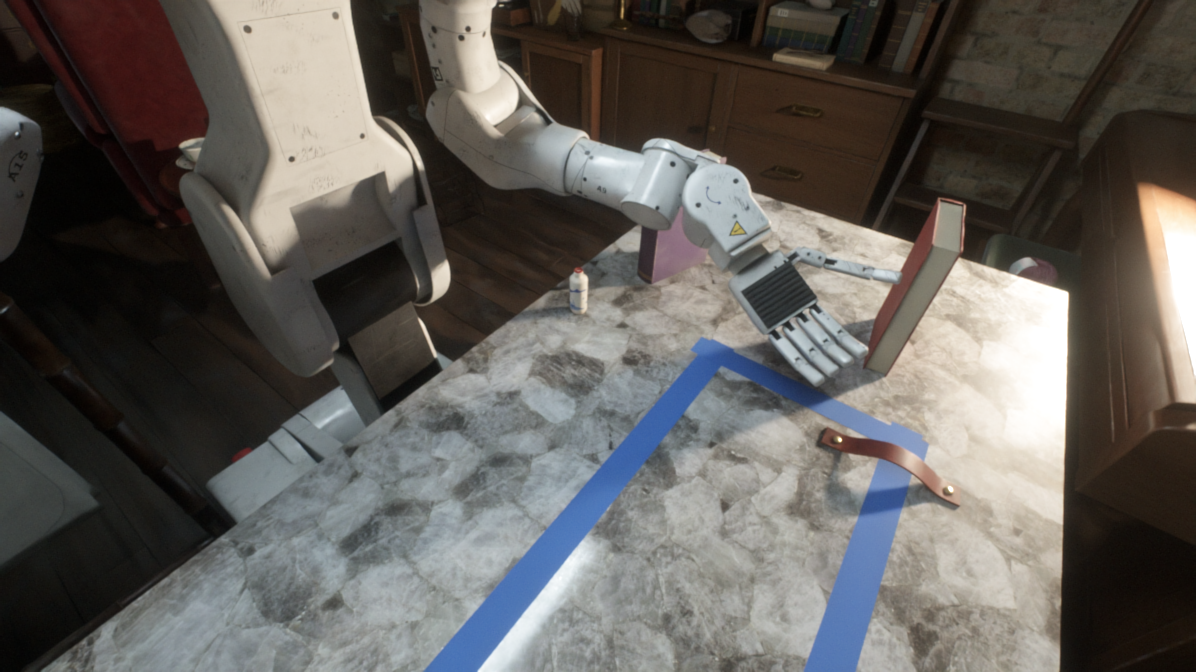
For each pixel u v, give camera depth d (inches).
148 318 72.39
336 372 27.74
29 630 42.87
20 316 25.03
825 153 71.19
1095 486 27.73
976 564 20.69
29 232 87.87
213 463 55.30
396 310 26.06
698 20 71.72
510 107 27.85
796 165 74.47
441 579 19.60
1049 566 20.73
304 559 20.01
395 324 26.22
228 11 14.60
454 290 79.42
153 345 68.43
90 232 88.45
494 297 78.44
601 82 87.01
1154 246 35.72
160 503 51.69
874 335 29.50
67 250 84.21
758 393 27.27
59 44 54.00
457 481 22.77
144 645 17.65
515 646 17.98
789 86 69.34
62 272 79.75
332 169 19.70
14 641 42.24
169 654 17.48
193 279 79.43
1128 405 28.10
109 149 63.60
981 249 57.11
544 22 90.60
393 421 25.13
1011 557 20.96
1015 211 69.63
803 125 70.94
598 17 86.73
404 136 22.58
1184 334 28.33
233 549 20.21
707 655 17.96
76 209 94.06
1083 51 61.70
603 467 23.54
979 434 25.67
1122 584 37.56
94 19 53.08
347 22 17.39
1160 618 32.51
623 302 32.75
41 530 29.45
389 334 26.08
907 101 62.25
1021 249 53.72
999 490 23.29
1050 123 63.33
